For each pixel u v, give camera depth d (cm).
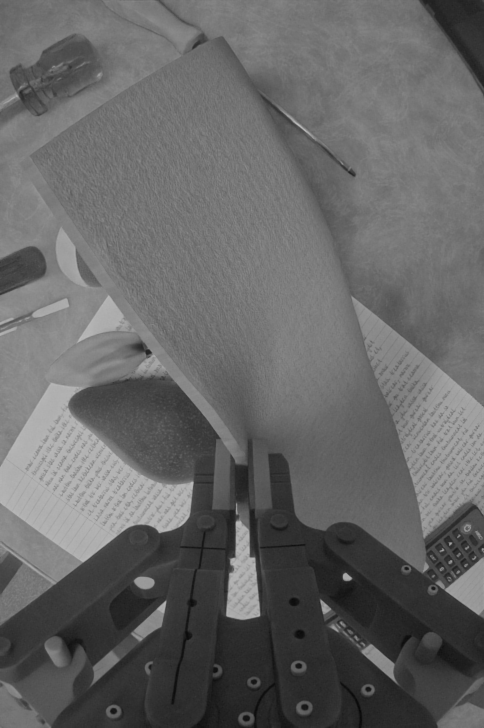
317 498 21.5
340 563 12.5
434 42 32.7
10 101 30.7
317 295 21.1
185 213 14.9
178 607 10.6
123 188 12.7
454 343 36.3
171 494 37.6
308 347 20.9
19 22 31.9
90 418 32.6
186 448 30.6
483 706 41.9
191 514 14.6
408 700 8.8
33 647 9.9
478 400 37.0
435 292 35.7
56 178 10.7
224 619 11.1
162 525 37.9
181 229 14.7
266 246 18.4
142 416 30.8
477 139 34.0
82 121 11.5
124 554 12.6
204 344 15.1
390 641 11.6
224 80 17.2
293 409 20.6
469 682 9.4
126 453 31.6
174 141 14.7
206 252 15.7
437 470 37.6
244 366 17.5
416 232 35.0
